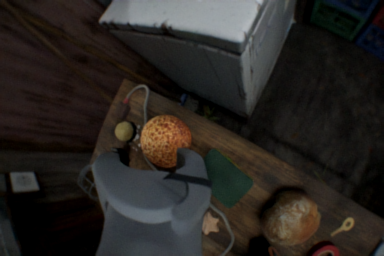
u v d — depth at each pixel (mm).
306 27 910
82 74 506
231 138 286
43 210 295
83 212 391
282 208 194
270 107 984
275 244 224
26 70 376
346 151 737
